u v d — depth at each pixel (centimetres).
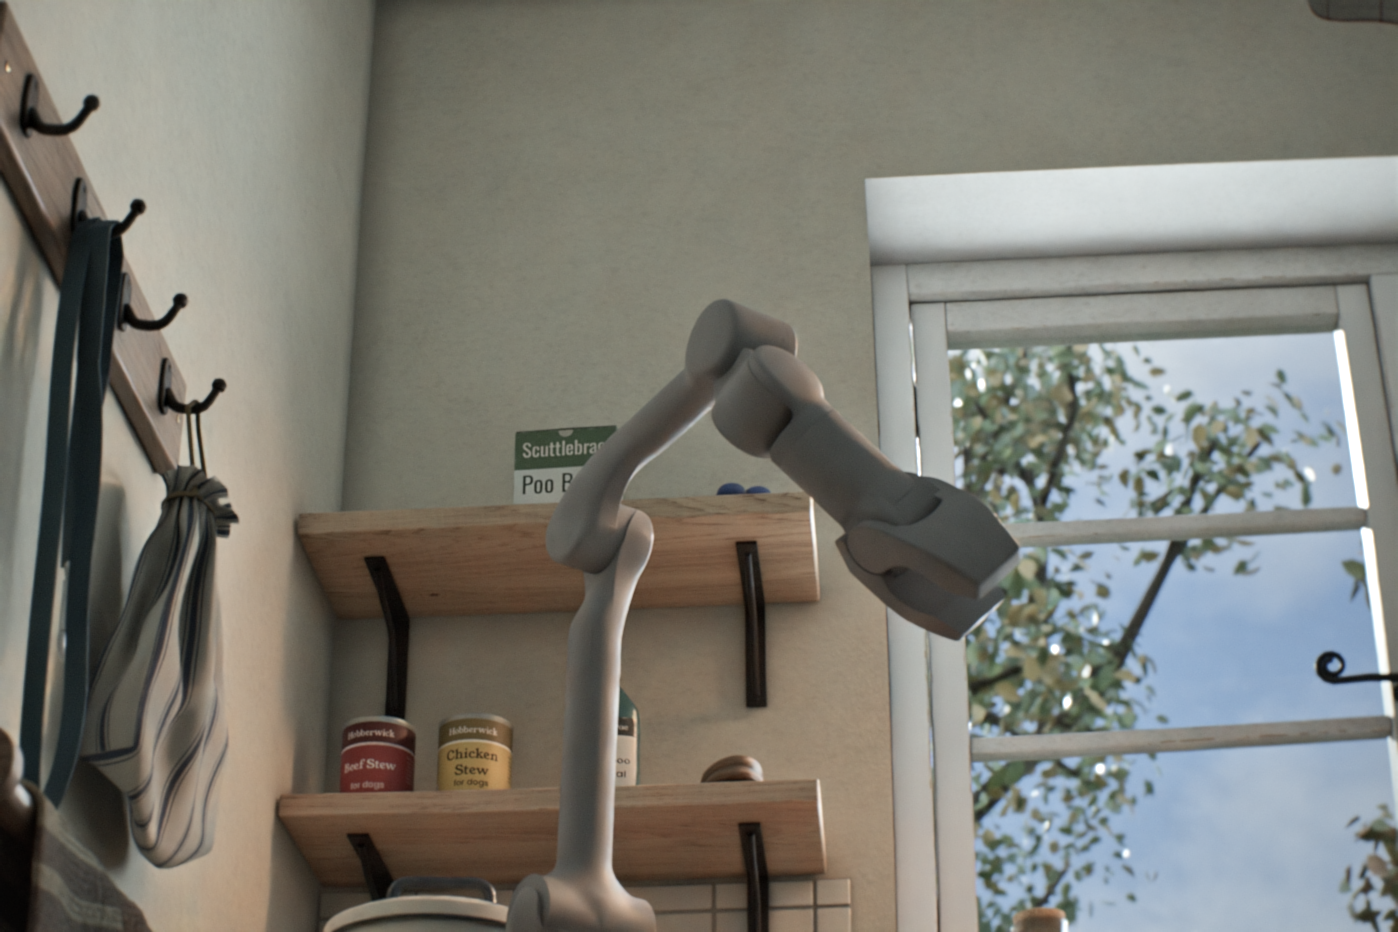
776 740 277.2
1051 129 310.4
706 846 262.1
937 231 319.5
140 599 201.3
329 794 258.1
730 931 266.6
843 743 276.0
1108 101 311.4
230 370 249.4
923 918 284.4
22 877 163.1
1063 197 312.3
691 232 309.8
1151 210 314.1
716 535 271.3
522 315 307.3
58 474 182.0
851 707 277.9
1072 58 315.1
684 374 222.9
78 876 163.1
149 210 223.1
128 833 207.5
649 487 294.0
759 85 319.0
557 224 312.9
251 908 246.3
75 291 188.9
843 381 297.4
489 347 305.7
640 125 318.4
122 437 212.1
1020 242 321.0
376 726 267.9
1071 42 316.3
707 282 306.2
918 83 316.2
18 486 185.2
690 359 220.6
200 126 241.6
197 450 235.8
